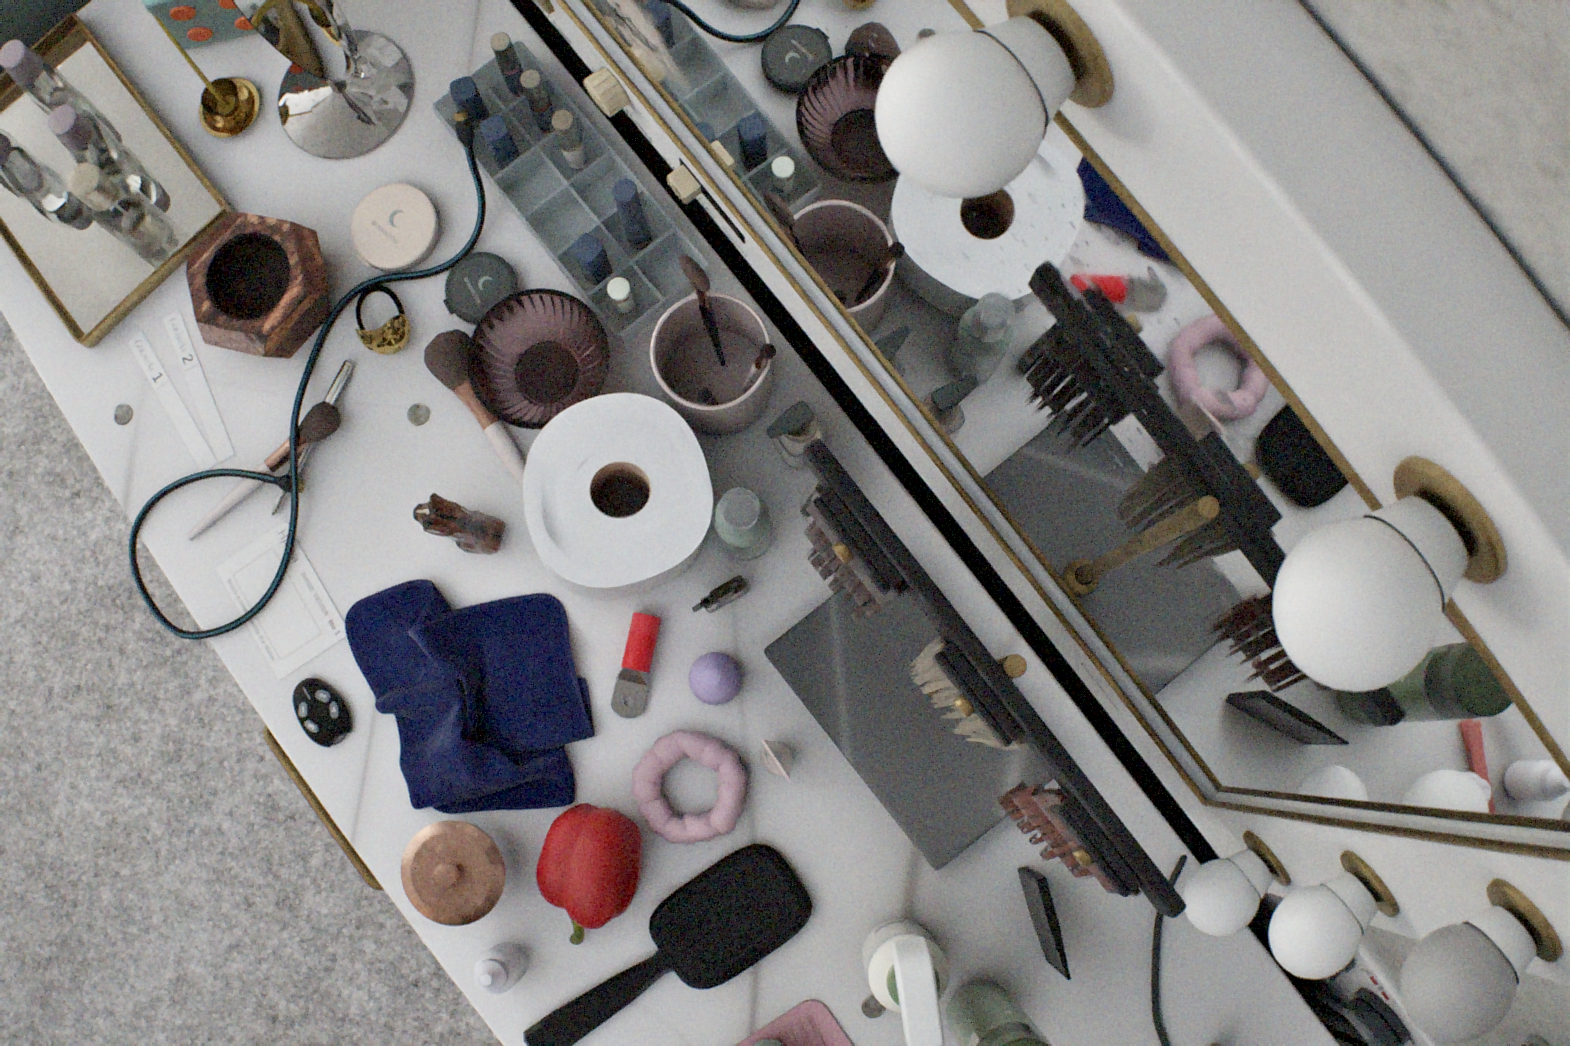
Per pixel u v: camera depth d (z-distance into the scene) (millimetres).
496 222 1279
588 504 1140
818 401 1256
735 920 1183
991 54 403
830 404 1256
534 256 1275
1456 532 391
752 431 1253
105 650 1989
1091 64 409
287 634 1231
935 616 822
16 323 1271
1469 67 344
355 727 1221
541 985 1192
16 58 1184
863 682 1199
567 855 1143
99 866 1948
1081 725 1219
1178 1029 1183
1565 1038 752
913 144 407
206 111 1263
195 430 1255
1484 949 531
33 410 2037
